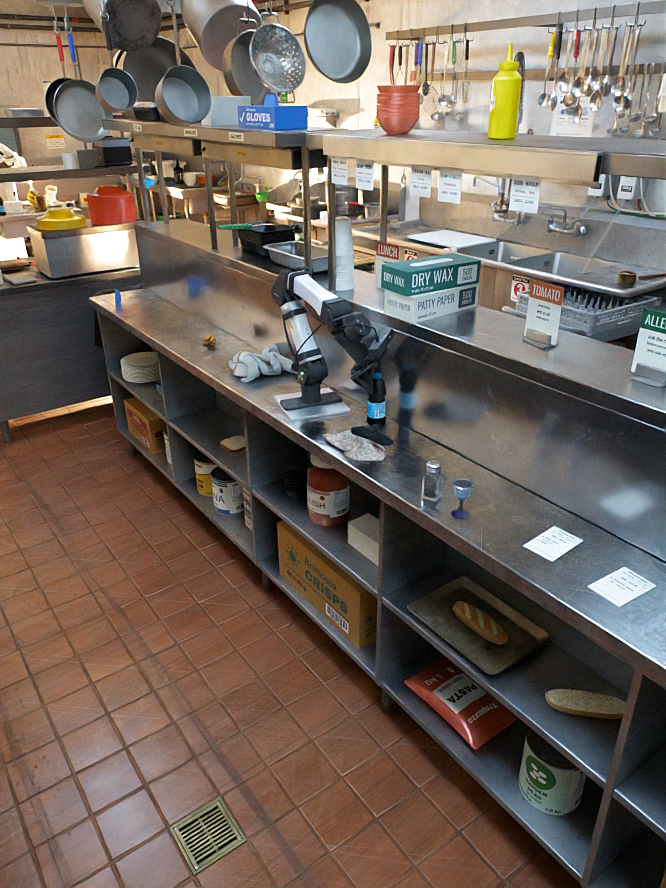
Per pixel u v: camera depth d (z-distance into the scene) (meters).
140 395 3.369
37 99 8.116
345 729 2.211
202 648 2.539
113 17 2.896
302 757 2.120
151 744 2.170
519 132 4.570
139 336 3.016
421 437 2.040
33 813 1.972
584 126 4.186
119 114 3.740
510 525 1.623
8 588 2.864
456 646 1.792
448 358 1.872
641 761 1.499
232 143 2.454
